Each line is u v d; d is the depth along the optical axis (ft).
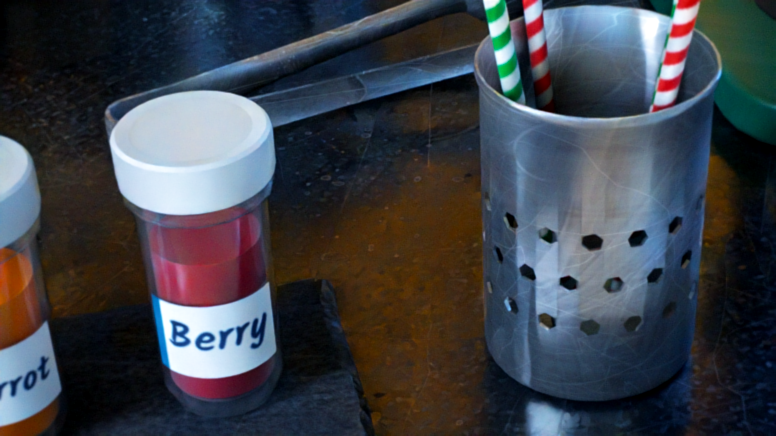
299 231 2.011
